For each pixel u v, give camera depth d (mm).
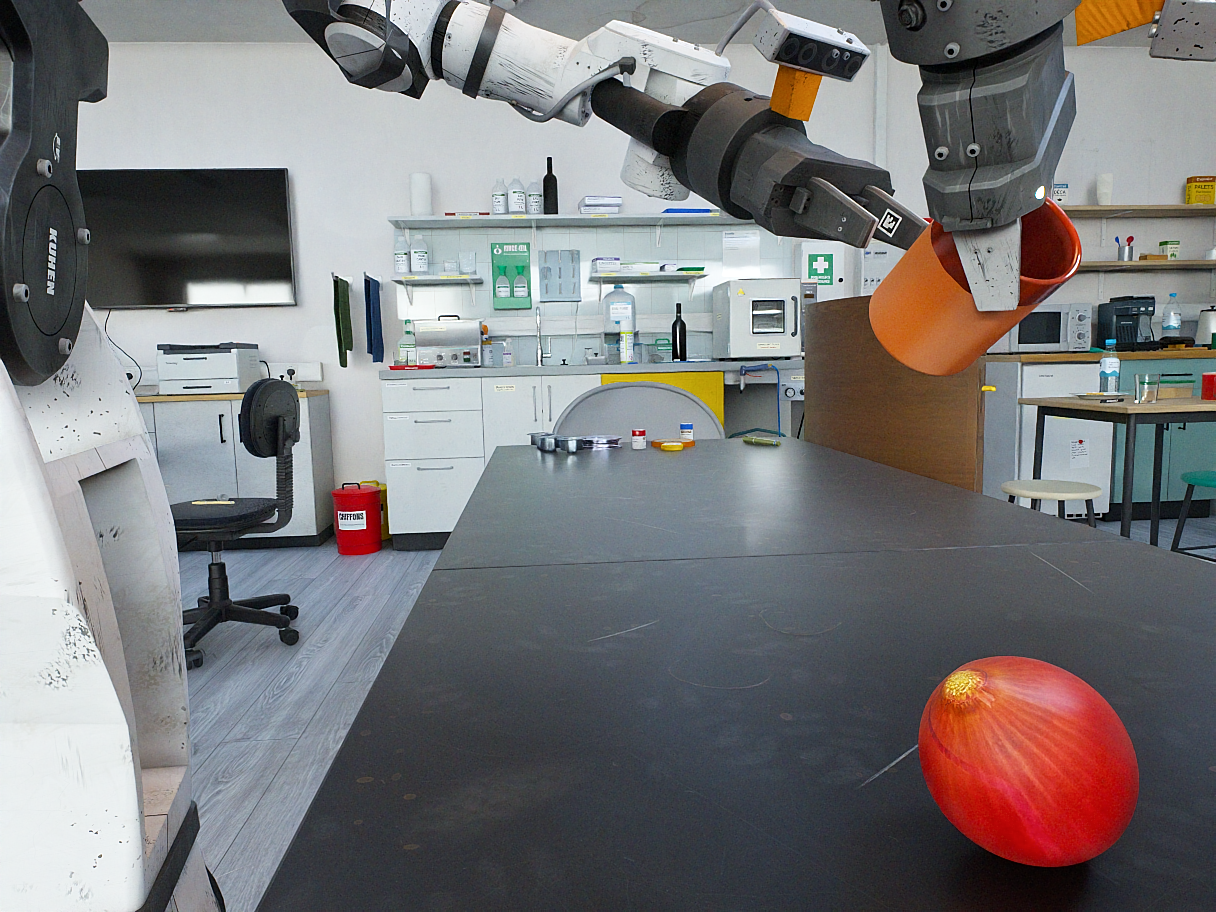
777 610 597
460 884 292
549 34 700
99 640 295
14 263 299
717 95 631
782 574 695
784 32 548
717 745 392
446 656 520
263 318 4447
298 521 4170
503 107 4418
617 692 457
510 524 938
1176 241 4627
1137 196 4744
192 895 393
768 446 1681
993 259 433
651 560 756
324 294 4457
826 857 302
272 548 4228
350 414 4541
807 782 356
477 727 417
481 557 782
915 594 628
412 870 301
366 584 3488
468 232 4472
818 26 578
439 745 399
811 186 555
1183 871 289
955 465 1923
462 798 350
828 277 4529
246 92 4310
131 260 4278
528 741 401
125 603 392
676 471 1344
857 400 2103
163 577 396
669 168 703
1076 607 587
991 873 290
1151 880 284
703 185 640
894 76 4559
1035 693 275
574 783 360
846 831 318
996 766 268
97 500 384
